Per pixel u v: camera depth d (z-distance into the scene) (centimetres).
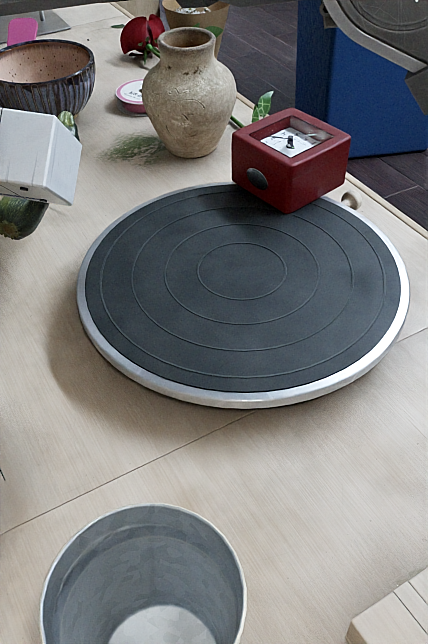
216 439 50.2
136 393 53.6
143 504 34.2
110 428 51.1
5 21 113.9
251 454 49.2
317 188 64.7
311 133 66.4
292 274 57.7
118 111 89.5
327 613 40.6
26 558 43.6
